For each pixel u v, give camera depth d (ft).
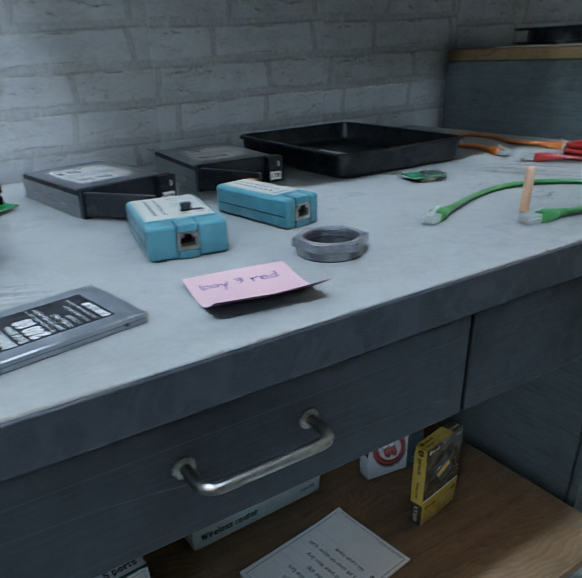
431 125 3.732
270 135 2.934
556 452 3.651
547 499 3.281
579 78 2.934
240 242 1.620
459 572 2.867
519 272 1.389
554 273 1.465
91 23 2.542
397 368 1.468
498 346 1.659
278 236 1.652
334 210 1.874
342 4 3.114
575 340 1.865
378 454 3.446
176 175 2.400
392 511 3.261
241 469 1.317
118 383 0.963
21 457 0.906
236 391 1.078
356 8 3.165
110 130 2.742
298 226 1.715
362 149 2.809
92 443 0.961
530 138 2.919
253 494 1.366
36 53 2.477
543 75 3.084
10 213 2.070
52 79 2.543
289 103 3.165
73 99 2.614
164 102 2.823
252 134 2.890
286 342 1.097
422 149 2.380
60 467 1.079
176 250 1.502
